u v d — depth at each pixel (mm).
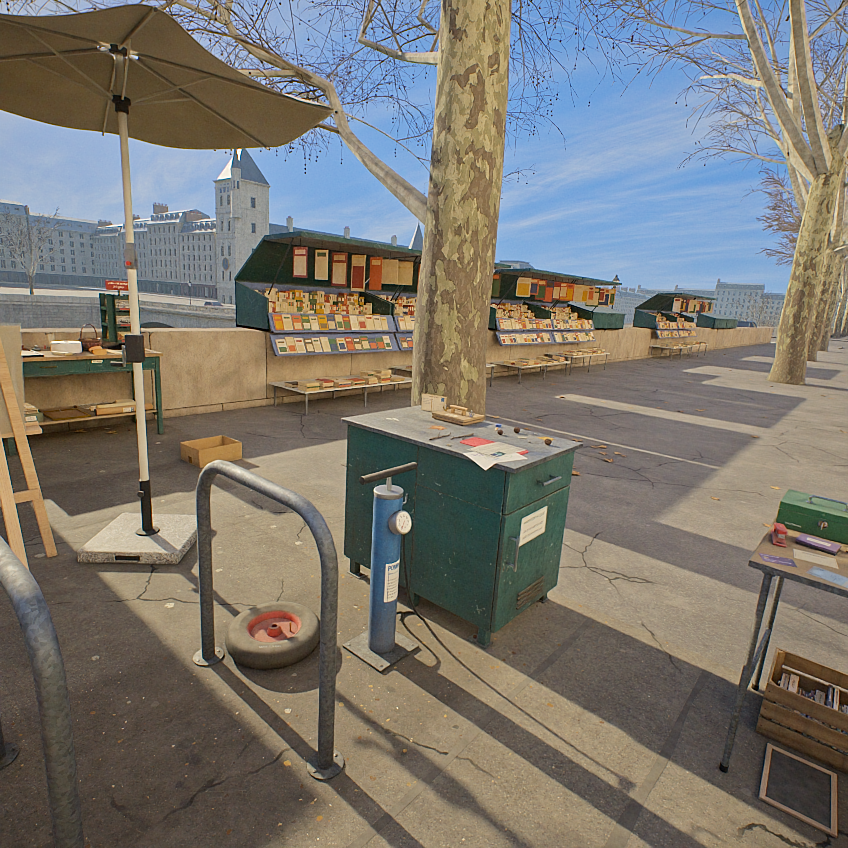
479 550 2162
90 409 4757
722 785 1646
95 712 1765
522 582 2285
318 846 1387
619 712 1916
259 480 1630
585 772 1660
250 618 2182
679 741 1804
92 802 1463
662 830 1491
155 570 2647
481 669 2092
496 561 2114
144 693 1859
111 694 1845
